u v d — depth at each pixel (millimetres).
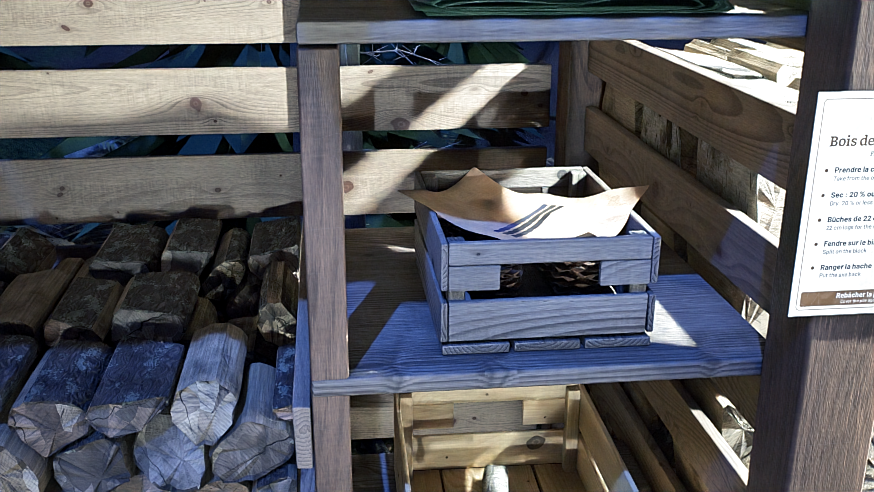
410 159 1922
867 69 844
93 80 1801
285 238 1700
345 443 1017
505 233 1099
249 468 1233
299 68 881
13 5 1742
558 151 1907
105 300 1480
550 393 1494
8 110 1802
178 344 1322
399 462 1341
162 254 1636
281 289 1485
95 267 1610
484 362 1027
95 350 1324
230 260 1638
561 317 1041
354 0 1066
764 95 1104
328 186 921
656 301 1188
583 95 1826
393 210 1955
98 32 1774
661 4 956
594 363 1025
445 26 880
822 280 904
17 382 1236
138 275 1538
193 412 1198
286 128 1873
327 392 992
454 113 1901
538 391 1491
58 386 1212
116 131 1838
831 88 869
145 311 1412
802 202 930
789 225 958
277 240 1696
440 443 1506
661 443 1611
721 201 1229
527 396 1492
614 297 1040
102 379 1226
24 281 1519
